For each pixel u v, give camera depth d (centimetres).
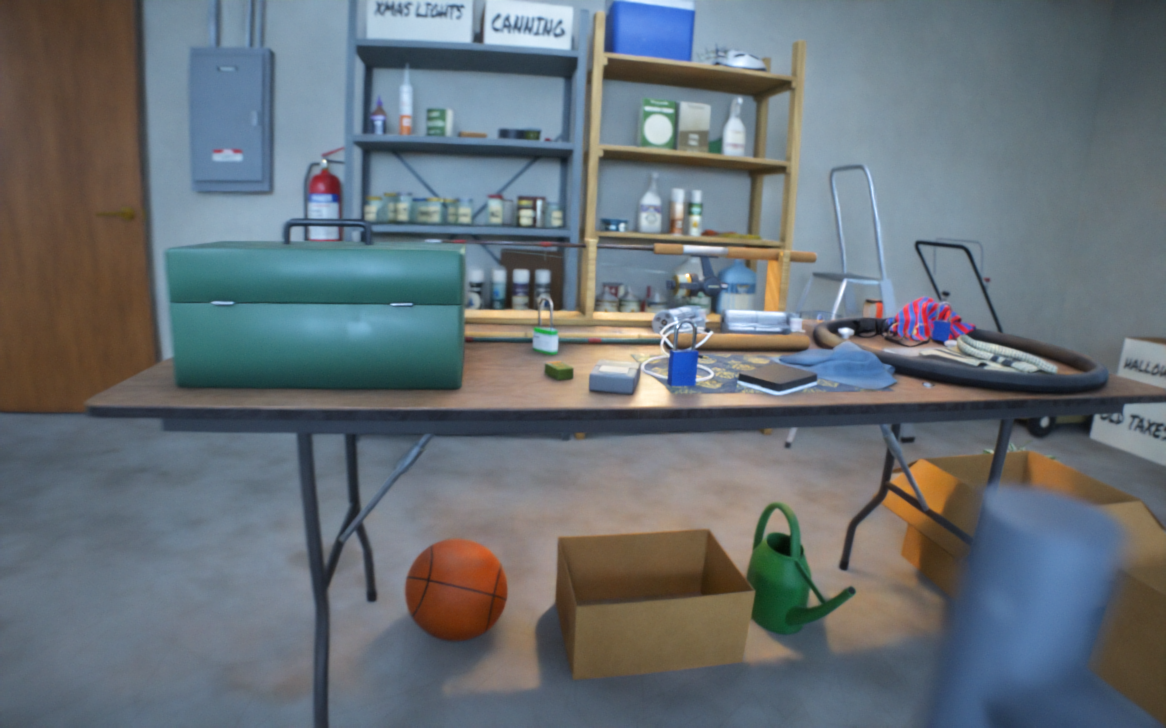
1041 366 108.4
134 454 227.2
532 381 91.5
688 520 206.9
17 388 257.0
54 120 235.9
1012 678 16.1
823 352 110.0
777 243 274.1
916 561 176.8
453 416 77.5
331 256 78.1
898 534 198.2
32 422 250.9
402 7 228.9
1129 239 319.6
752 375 93.5
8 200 239.4
